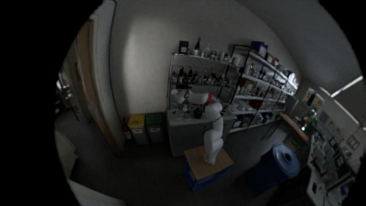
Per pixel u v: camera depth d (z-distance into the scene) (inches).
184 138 51.66
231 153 79.45
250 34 53.50
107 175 28.42
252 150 87.20
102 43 14.10
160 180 46.17
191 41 45.24
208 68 62.28
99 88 22.56
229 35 50.24
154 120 56.58
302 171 39.76
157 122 56.05
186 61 52.79
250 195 49.16
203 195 46.07
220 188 52.21
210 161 35.62
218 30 45.49
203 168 33.63
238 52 62.06
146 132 59.70
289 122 73.31
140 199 30.12
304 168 38.32
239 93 69.36
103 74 24.10
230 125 63.55
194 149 39.89
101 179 23.11
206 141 27.94
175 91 33.48
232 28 46.77
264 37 58.32
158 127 58.44
